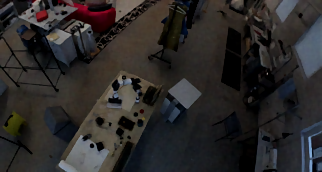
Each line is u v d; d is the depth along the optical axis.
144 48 4.110
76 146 1.651
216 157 2.840
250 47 4.990
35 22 2.634
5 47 3.078
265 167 2.069
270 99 3.407
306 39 2.613
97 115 1.947
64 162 1.423
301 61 2.662
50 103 2.682
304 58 2.575
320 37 2.121
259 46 4.395
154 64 3.859
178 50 4.358
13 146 1.961
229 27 6.025
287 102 2.481
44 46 3.432
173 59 4.105
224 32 5.646
